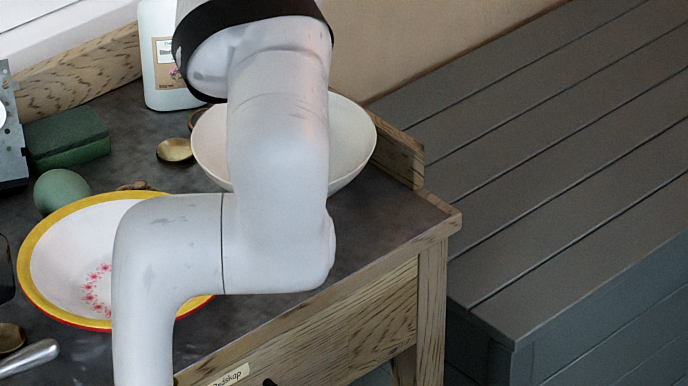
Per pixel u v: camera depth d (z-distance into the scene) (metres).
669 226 2.168
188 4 1.360
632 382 2.283
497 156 2.306
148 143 1.927
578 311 2.099
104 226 1.752
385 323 1.815
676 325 2.303
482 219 2.189
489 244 2.144
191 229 1.296
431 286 1.849
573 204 2.212
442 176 2.270
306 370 1.753
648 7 2.637
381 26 2.416
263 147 1.242
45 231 1.716
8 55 2.012
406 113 2.398
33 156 1.859
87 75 1.982
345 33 2.370
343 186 1.777
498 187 2.247
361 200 1.831
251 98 1.281
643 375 2.297
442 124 2.374
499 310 2.036
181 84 1.963
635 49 2.536
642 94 2.431
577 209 2.203
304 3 1.369
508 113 2.394
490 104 2.414
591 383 2.202
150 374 1.305
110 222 1.755
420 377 1.909
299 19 1.349
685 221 2.176
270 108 1.265
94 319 1.598
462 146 2.333
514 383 2.048
